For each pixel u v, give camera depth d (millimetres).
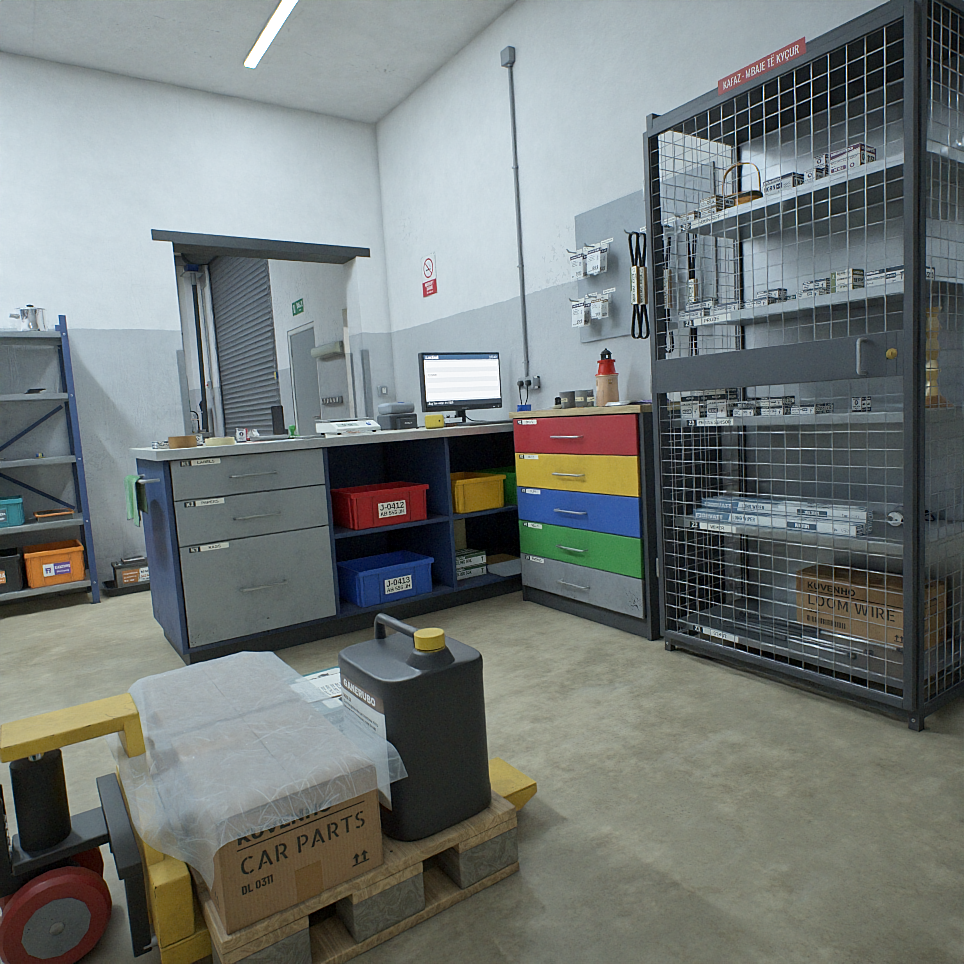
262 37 3918
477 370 4043
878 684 2265
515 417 3365
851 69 2165
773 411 2280
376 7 3760
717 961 1194
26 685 2739
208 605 2740
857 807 1608
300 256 5090
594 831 1579
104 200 4282
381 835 1281
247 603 2826
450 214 4550
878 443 2433
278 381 8716
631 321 3328
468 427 3368
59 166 4141
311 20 3845
